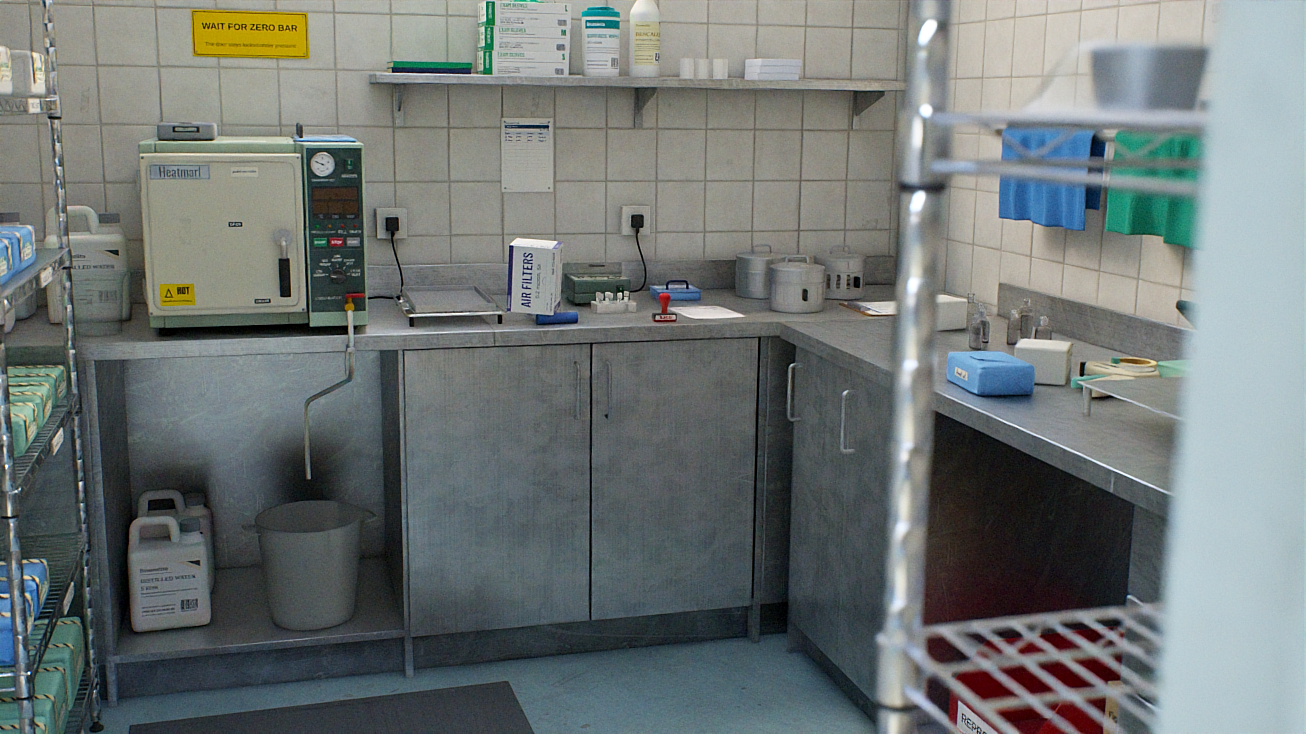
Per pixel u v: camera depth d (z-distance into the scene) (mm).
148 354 3112
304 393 3845
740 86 3811
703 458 3561
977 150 3769
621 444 3493
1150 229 2911
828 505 3300
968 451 2857
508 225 3932
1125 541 3006
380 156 3798
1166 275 2990
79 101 3565
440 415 3350
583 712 3284
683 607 3625
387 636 3436
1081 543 2976
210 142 3131
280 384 3823
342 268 3209
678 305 3769
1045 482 2922
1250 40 345
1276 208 338
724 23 3997
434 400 3339
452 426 3364
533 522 3467
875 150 4197
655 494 3543
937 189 785
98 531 3198
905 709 844
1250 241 348
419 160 3829
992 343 3226
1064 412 2503
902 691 839
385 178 3813
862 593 3125
